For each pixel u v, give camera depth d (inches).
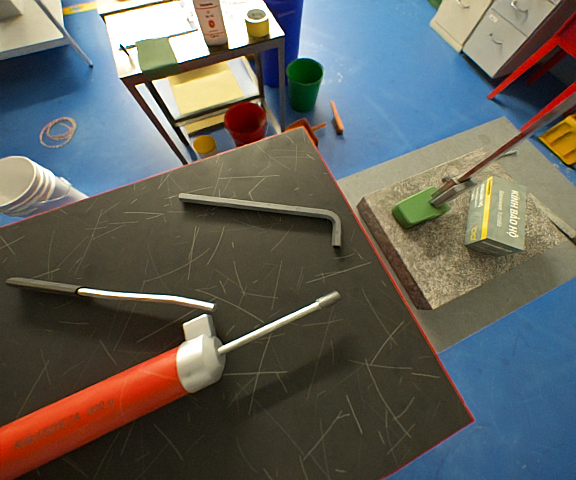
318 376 11.27
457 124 66.28
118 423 9.09
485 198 18.92
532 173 25.16
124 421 9.16
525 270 21.25
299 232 13.99
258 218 14.29
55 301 12.39
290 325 12.09
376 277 13.06
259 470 9.98
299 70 63.16
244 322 12.12
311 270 13.16
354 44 78.79
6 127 63.95
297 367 11.40
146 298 11.41
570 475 38.55
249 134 51.33
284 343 11.78
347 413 10.75
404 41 79.70
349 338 11.90
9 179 45.65
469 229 19.42
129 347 11.63
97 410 8.88
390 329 12.08
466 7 70.19
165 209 14.44
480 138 26.85
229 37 33.03
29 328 11.90
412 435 10.48
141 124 64.91
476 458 39.21
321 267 13.23
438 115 67.45
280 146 16.33
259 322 12.13
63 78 71.19
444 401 10.96
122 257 13.30
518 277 21.01
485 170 22.11
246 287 12.77
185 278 12.91
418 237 19.55
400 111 67.85
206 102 66.68
